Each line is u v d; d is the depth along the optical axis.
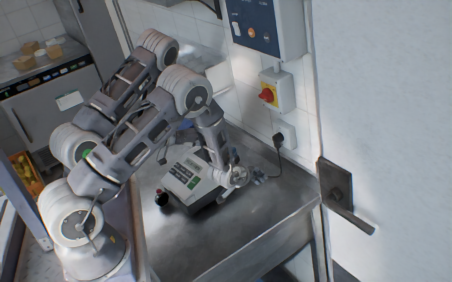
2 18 3.433
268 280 1.937
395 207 0.965
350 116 0.948
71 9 3.102
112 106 1.092
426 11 0.671
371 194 1.019
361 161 0.991
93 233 0.873
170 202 1.505
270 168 1.547
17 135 3.867
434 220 0.878
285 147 1.460
